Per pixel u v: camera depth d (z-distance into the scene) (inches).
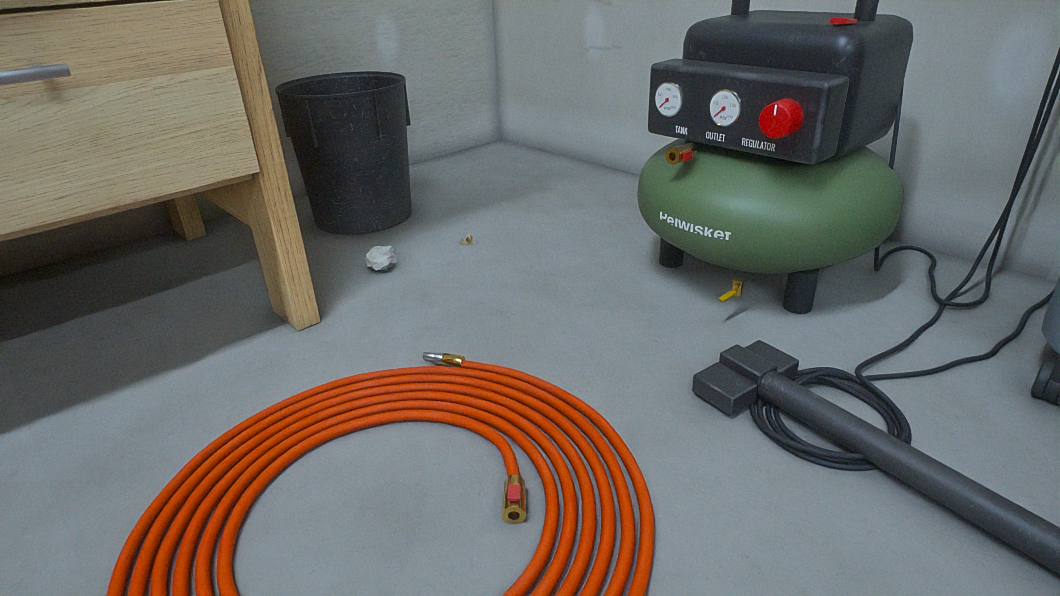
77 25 25.38
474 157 66.91
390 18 59.14
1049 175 37.23
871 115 33.73
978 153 39.42
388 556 23.28
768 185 33.24
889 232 34.88
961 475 23.41
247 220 37.02
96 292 43.06
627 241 46.66
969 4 37.18
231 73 29.71
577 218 50.95
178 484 26.44
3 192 25.55
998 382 30.57
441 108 66.06
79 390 33.20
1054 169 36.96
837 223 32.52
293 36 53.90
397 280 42.72
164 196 30.98
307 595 22.00
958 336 34.12
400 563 22.99
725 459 26.86
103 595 22.35
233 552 23.73
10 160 25.37
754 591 21.41
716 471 26.28
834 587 21.42
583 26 58.38
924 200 42.58
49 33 24.89
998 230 36.67
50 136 25.97
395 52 60.58
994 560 22.06
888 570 21.89
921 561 22.15
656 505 24.84
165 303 41.25
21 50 24.50
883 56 32.29
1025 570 21.67
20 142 25.39
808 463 26.45
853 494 24.90
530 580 21.66
